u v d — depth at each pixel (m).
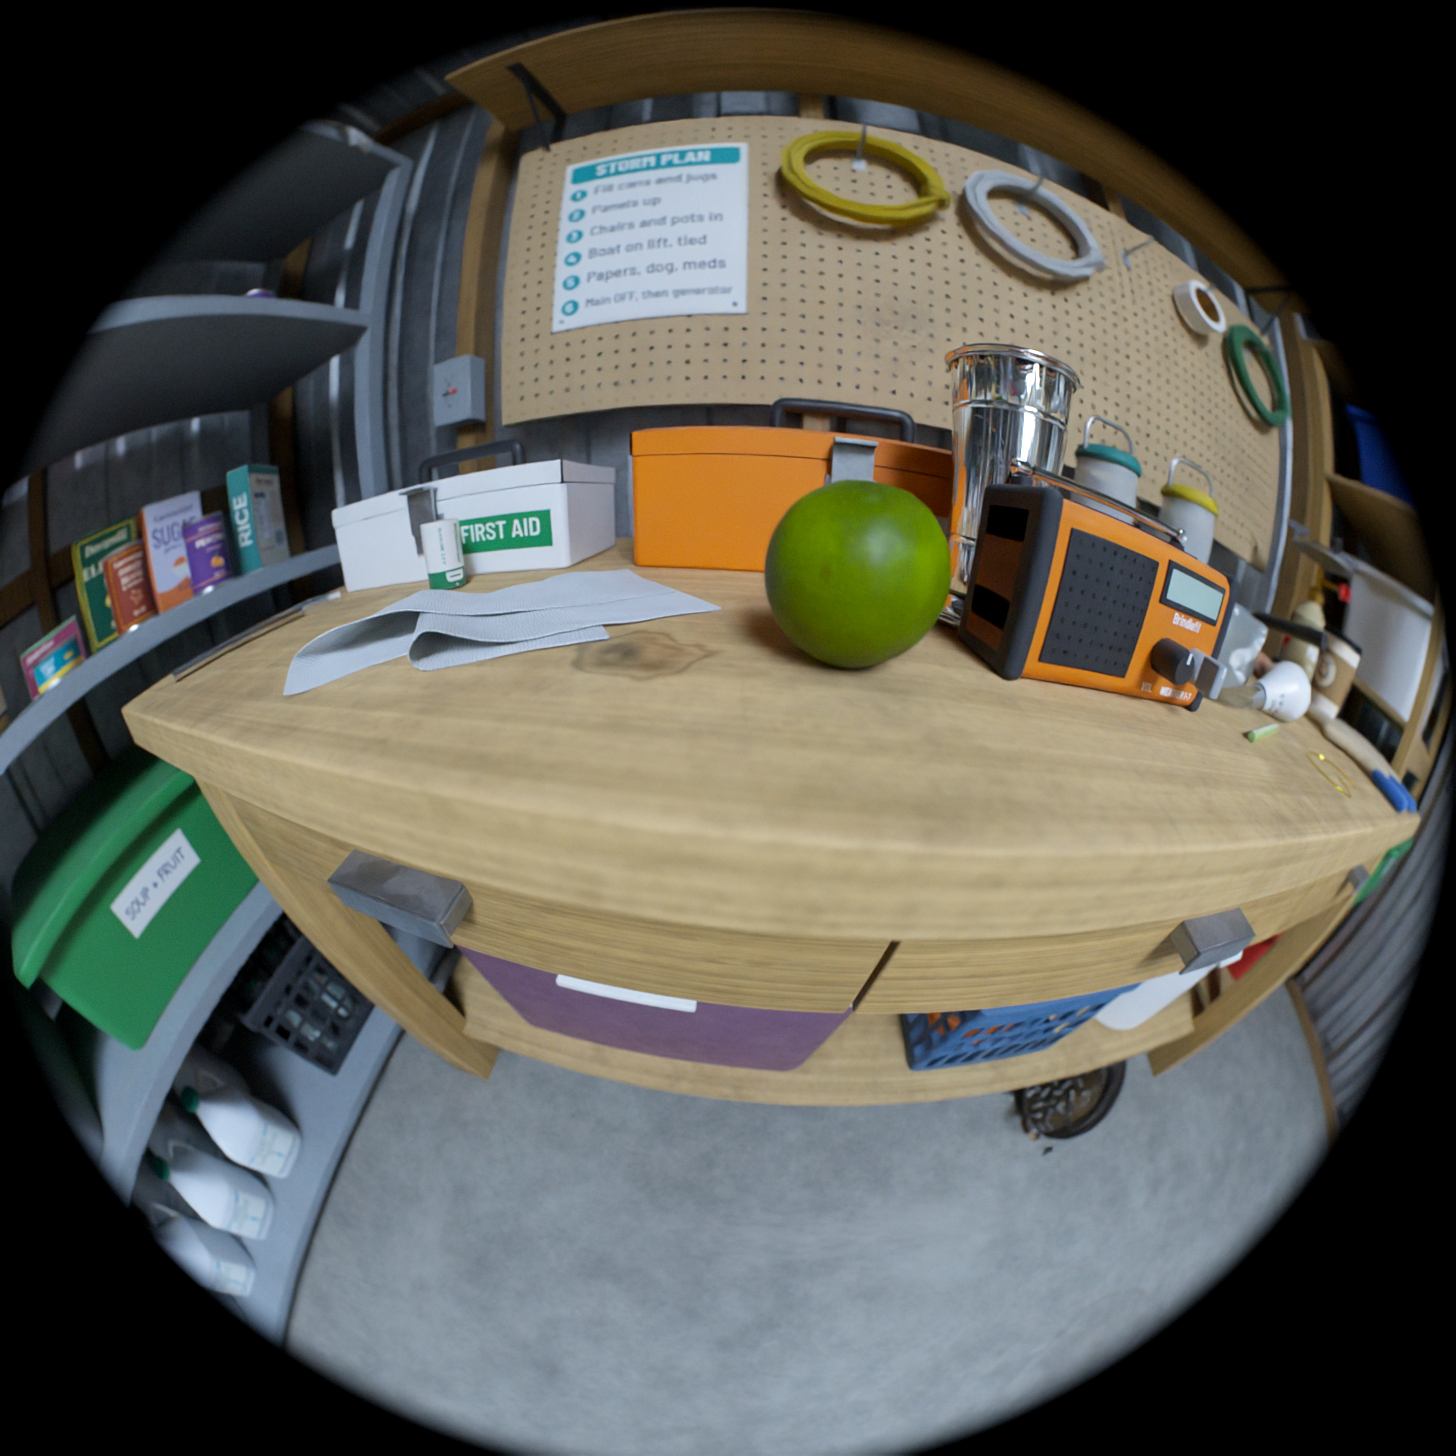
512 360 0.451
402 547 0.354
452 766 0.107
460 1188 0.435
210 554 0.306
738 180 0.255
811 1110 0.637
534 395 0.484
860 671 0.168
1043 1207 0.340
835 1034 0.630
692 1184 0.514
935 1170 0.488
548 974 0.442
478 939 0.233
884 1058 0.582
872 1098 0.523
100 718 0.260
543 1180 0.490
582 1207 0.455
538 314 0.408
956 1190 0.440
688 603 0.246
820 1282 0.327
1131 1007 0.478
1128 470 0.280
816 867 0.093
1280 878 0.076
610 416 0.567
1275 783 0.097
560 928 0.204
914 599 0.125
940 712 0.140
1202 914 0.148
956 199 0.209
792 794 0.101
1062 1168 0.399
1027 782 0.105
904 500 0.122
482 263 0.362
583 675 0.158
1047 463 0.162
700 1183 0.516
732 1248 0.402
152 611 0.230
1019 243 0.210
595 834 0.097
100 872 0.135
